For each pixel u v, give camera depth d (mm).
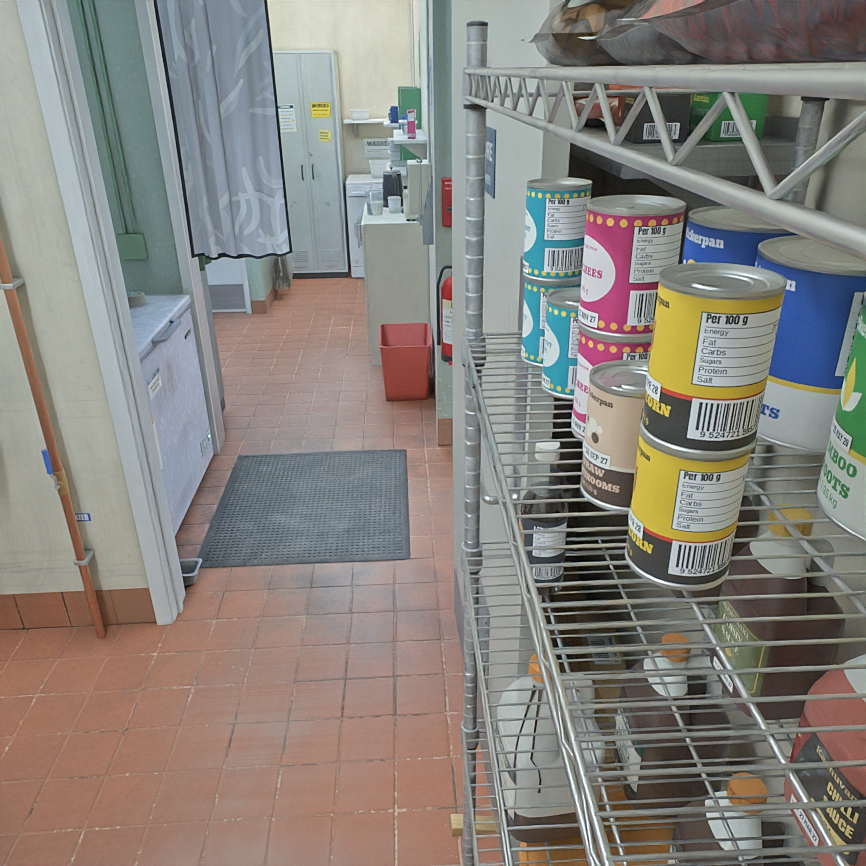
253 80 2931
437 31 3010
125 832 1903
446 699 2281
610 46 591
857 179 931
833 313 673
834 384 697
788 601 826
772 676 860
